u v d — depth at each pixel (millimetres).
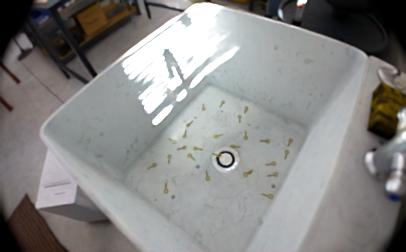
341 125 322
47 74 1906
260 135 645
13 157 1367
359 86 329
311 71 492
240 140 642
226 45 604
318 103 546
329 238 210
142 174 609
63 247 985
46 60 2070
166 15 2271
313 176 321
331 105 504
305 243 211
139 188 586
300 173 431
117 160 564
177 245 346
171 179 592
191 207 543
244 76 652
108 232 1031
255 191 550
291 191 414
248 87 677
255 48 549
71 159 349
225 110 714
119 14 2232
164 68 556
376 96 289
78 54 972
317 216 225
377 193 228
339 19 557
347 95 389
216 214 527
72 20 1766
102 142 490
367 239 202
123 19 2206
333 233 212
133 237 232
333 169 253
